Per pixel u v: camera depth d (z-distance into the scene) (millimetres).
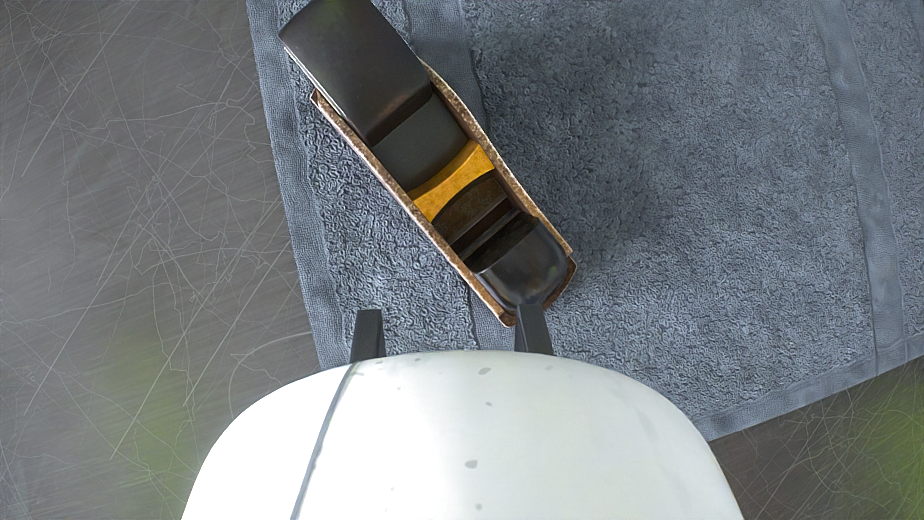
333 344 187
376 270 187
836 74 197
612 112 191
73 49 182
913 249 201
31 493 183
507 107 189
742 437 201
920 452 208
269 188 188
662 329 194
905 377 206
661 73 192
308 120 184
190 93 185
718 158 194
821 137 197
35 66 181
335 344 187
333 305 186
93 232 184
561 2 189
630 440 57
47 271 183
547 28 189
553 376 64
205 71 186
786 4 195
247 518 51
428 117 162
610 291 192
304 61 140
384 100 145
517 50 189
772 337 197
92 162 183
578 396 61
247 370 189
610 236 192
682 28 192
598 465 53
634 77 191
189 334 187
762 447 202
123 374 186
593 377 66
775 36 195
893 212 200
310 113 184
